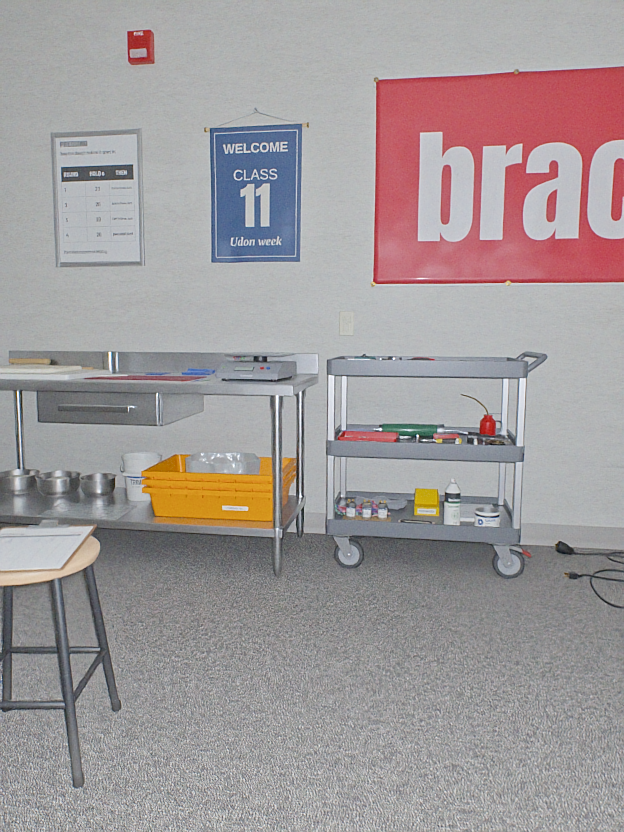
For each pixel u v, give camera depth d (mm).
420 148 2871
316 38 2899
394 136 2882
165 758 1469
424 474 3045
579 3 2714
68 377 2615
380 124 2885
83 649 1613
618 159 2746
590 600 2361
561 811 1311
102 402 2563
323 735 1557
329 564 2720
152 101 3050
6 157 3199
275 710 1659
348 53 2884
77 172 3144
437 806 1323
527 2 2745
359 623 2164
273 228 2995
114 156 3105
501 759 1471
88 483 3002
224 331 3122
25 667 1868
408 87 2849
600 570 2643
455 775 1417
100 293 3201
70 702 1370
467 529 2531
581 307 2849
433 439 2703
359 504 2915
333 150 2943
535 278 2854
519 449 2465
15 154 3189
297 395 2988
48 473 3173
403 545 2971
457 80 2813
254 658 1926
